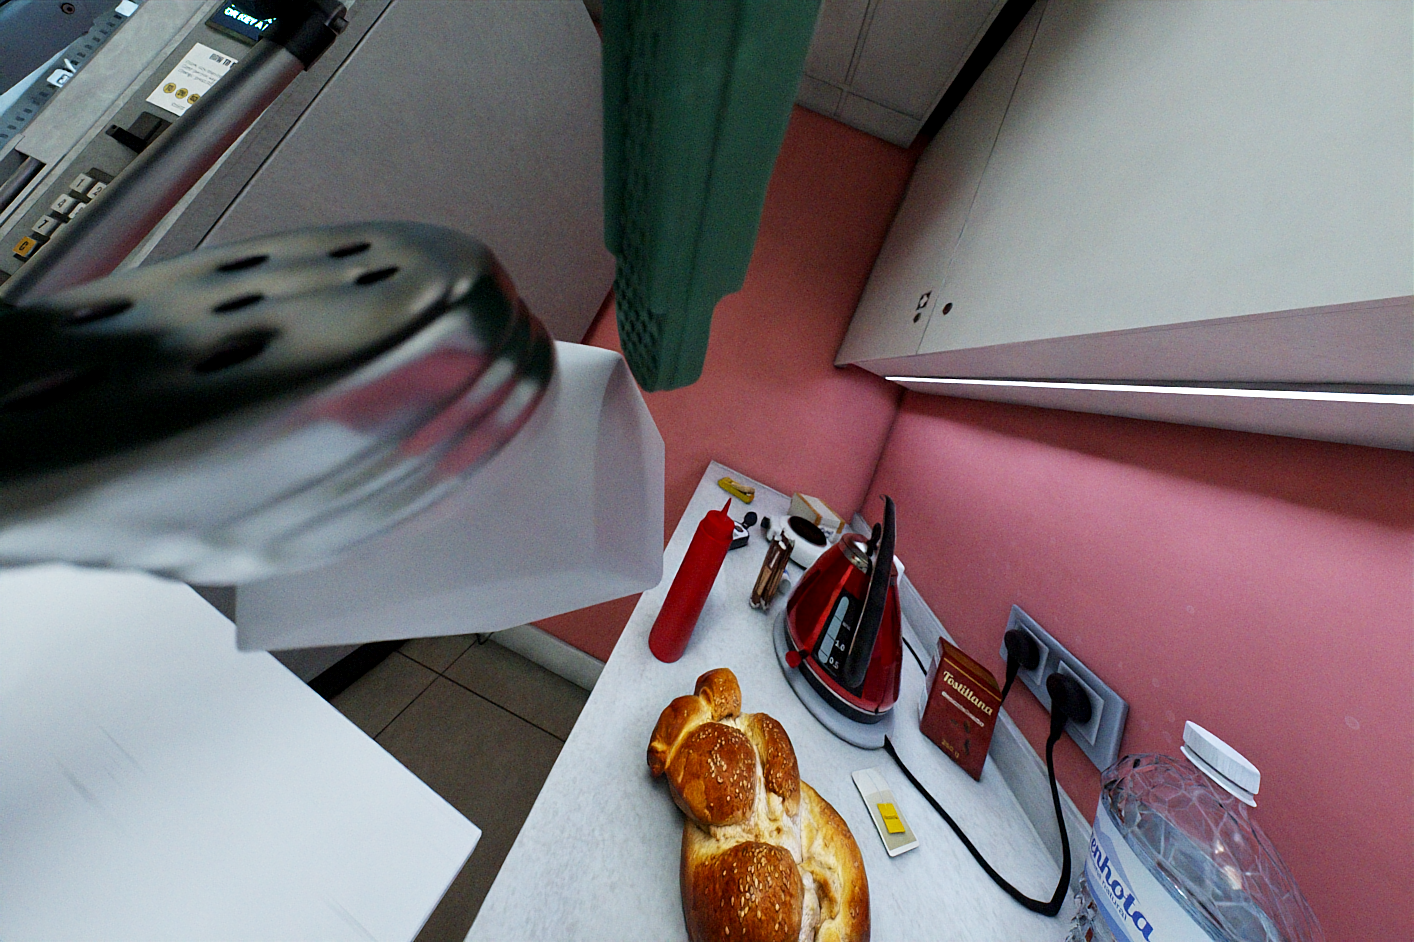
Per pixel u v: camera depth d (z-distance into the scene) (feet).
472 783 2.465
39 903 0.447
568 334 3.429
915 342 1.943
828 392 3.956
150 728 0.606
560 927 0.641
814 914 0.702
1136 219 0.909
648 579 0.244
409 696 2.762
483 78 1.735
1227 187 0.729
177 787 0.565
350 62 1.289
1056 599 1.542
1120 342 1.005
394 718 2.609
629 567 0.200
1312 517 0.998
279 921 0.500
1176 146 0.888
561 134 2.327
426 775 2.407
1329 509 0.977
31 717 0.567
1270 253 0.614
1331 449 1.017
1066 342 1.149
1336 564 0.931
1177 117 0.923
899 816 1.076
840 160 4.468
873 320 3.022
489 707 2.918
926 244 2.517
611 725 0.985
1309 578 0.961
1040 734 1.388
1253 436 1.180
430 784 2.376
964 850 1.080
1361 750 0.800
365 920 0.528
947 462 2.680
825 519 2.964
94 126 1.132
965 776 1.341
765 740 0.940
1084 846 1.111
